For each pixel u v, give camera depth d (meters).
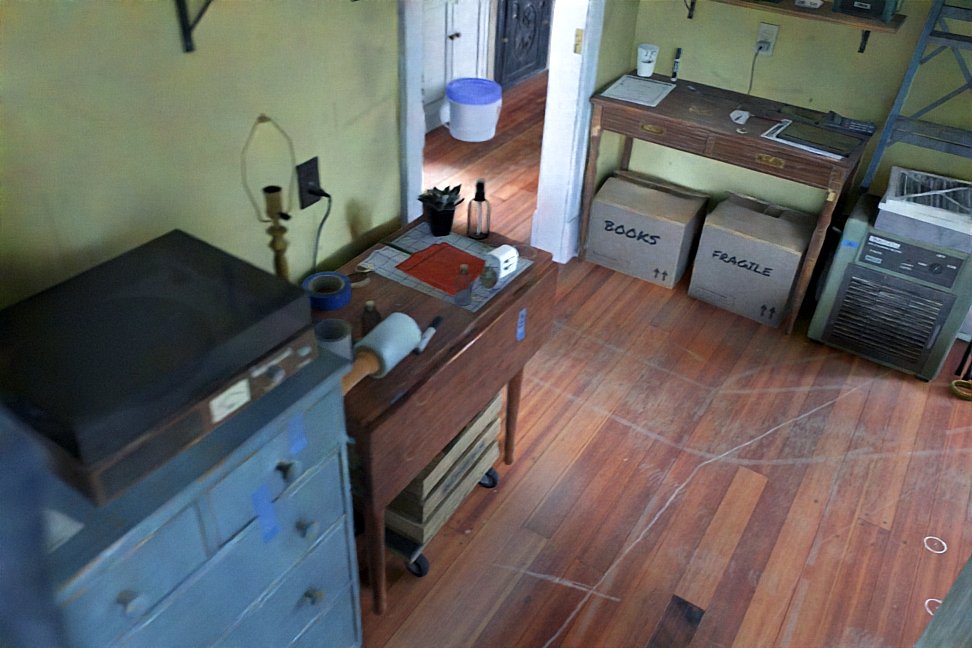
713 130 2.849
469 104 4.331
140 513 1.100
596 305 3.225
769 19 3.000
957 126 2.834
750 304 3.164
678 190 3.291
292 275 1.976
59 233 1.398
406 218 2.292
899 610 2.127
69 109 1.334
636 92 3.109
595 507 2.369
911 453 2.613
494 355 1.942
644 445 2.589
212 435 1.227
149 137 1.485
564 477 2.461
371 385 1.637
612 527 2.311
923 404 2.815
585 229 3.388
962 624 1.510
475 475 2.224
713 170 3.407
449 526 2.288
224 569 1.313
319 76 1.812
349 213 2.085
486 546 2.237
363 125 2.007
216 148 1.630
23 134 1.283
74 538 1.062
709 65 3.203
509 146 4.455
